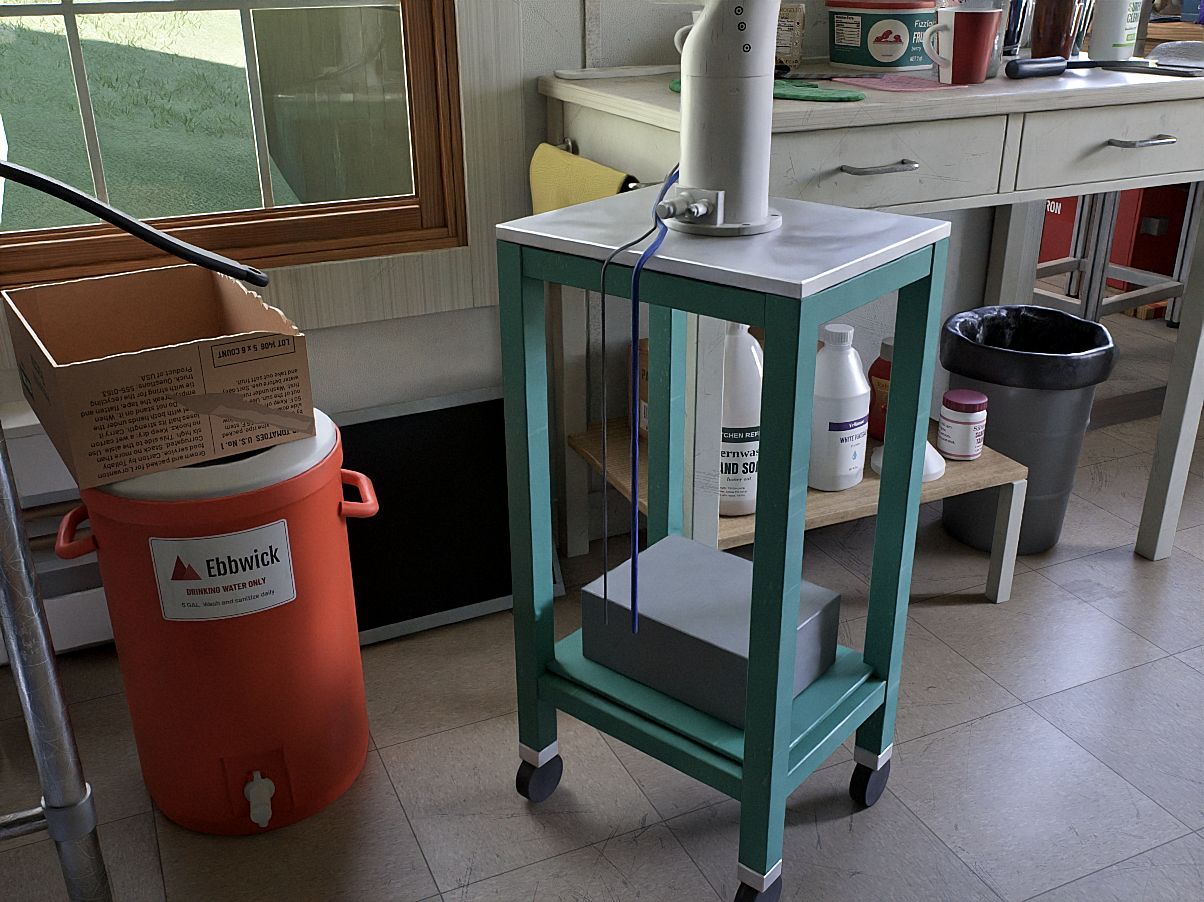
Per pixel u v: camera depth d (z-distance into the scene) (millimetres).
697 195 1202
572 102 1763
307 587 1423
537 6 1836
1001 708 1740
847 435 1814
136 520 1317
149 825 1528
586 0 1861
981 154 1642
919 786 1582
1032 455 2071
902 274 1192
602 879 1431
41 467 1677
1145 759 1629
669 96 1605
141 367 1294
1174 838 1486
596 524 2233
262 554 1363
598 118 1739
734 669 1320
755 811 1285
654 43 1939
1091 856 1458
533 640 1445
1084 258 3628
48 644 1134
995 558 1994
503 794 1576
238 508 1323
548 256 1224
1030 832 1498
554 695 1456
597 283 1192
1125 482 2457
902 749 1655
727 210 1201
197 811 1489
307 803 1521
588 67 1902
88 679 1835
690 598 1422
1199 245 1938
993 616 1977
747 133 1173
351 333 1907
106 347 1617
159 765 1485
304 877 1440
